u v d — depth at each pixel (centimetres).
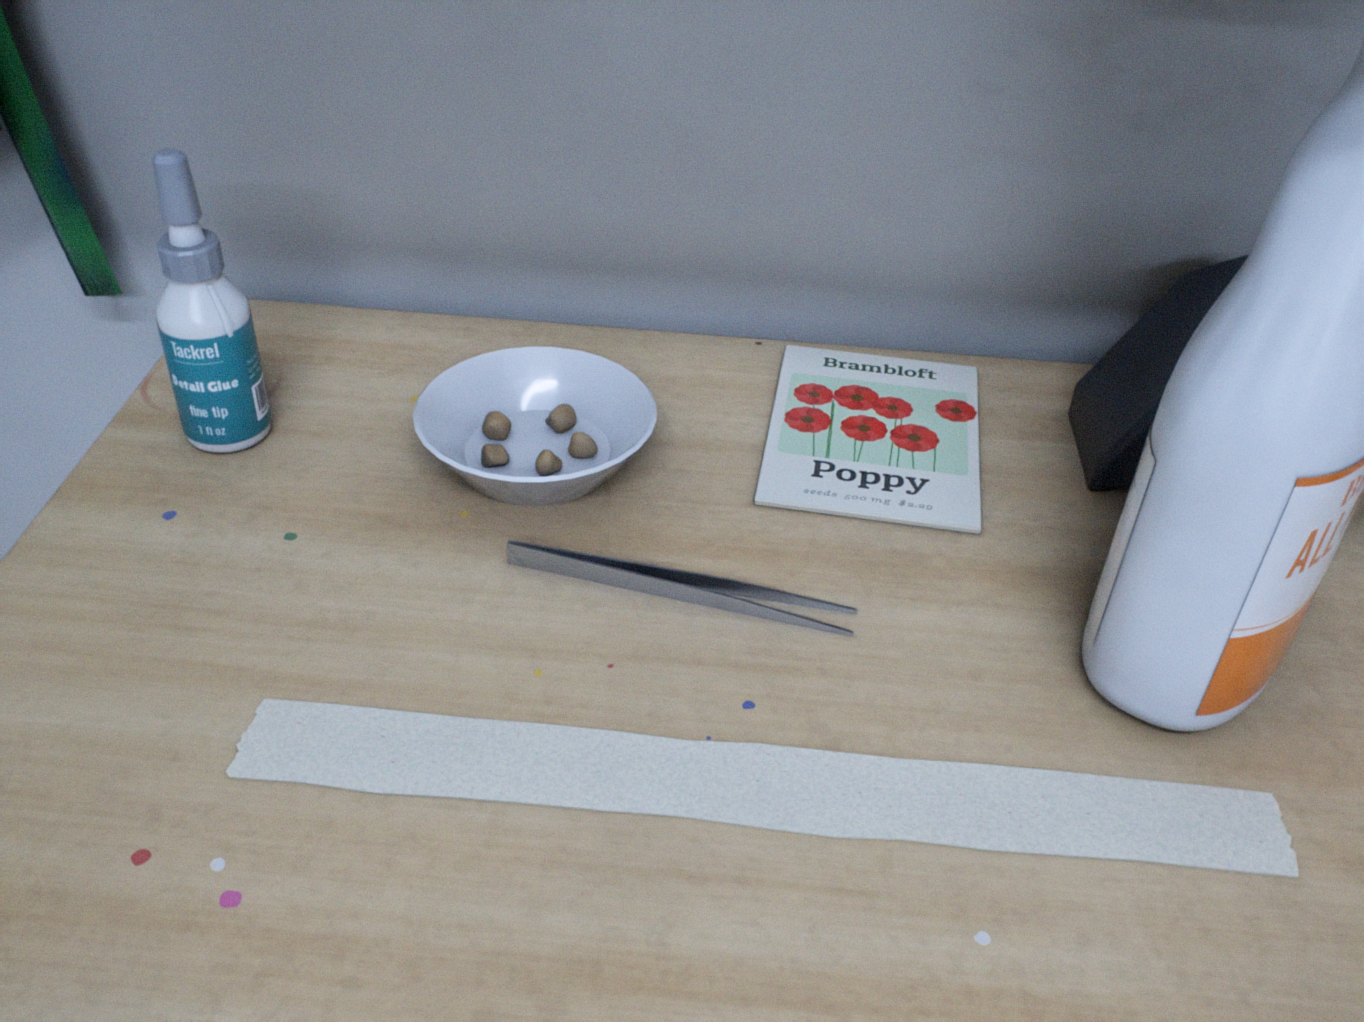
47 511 45.3
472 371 50.0
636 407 48.8
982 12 48.9
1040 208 53.5
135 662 39.7
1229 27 48.5
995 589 44.0
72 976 31.3
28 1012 30.6
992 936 33.2
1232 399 32.7
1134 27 48.8
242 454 48.4
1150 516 35.6
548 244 56.5
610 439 49.3
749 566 44.5
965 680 40.5
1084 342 57.2
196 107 53.9
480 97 52.6
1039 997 31.9
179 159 42.4
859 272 56.0
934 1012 31.5
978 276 55.7
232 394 46.8
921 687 40.2
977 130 51.7
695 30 50.2
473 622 41.7
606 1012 31.1
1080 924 33.6
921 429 51.0
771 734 38.4
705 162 53.5
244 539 44.5
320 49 52.0
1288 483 32.7
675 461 49.2
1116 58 49.5
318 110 53.6
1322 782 37.8
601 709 38.9
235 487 46.8
